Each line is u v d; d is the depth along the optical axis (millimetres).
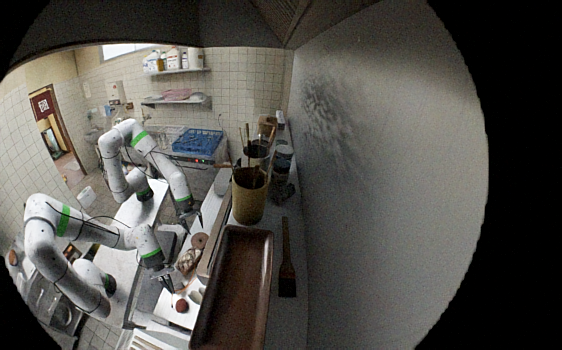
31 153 749
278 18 439
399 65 94
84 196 1924
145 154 857
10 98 391
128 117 2309
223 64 1672
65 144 3321
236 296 220
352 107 202
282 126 859
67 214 375
